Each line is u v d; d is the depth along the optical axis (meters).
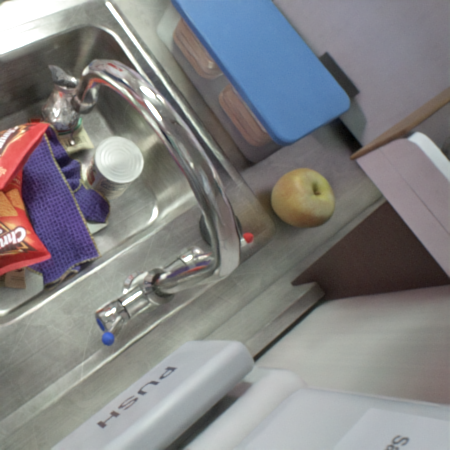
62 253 0.656
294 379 0.136
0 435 0.424
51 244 0.649
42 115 0.693
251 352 0.411
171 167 0.671
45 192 0.665
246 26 0.602
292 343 0.407
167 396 0.130
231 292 0.537
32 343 0.464
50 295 0.515
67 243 0.661
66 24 0.637
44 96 0.760
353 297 0.422
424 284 0.350
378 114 0.614
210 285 0.531
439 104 0.307
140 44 0.651
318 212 0.528
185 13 0.589
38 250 0.573
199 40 0.588
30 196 0.661
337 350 0.344
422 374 0.257
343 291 0.428
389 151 0.307
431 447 0.079
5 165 0.561
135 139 0.722
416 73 0.550
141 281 0.458
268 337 0.420
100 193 0.689
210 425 0.133
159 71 0.639
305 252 0.582
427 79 0.542
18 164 0.584
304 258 0.575
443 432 0.080
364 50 0.591
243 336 0.432
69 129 0.722
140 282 0.460
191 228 0.556
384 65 0.578
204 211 0.301
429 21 0.513
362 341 0.334
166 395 0.131
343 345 0.346
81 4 0.655
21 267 0.634
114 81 0.328
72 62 0.715
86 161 0.742
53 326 0.475
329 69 0.644
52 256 0.649
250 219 0.580
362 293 0.409
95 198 0.687
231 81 0.569
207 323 0.516
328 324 0.399
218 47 0.575
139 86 0.313
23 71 0.657
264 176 0.614
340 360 0.327
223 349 0.139
